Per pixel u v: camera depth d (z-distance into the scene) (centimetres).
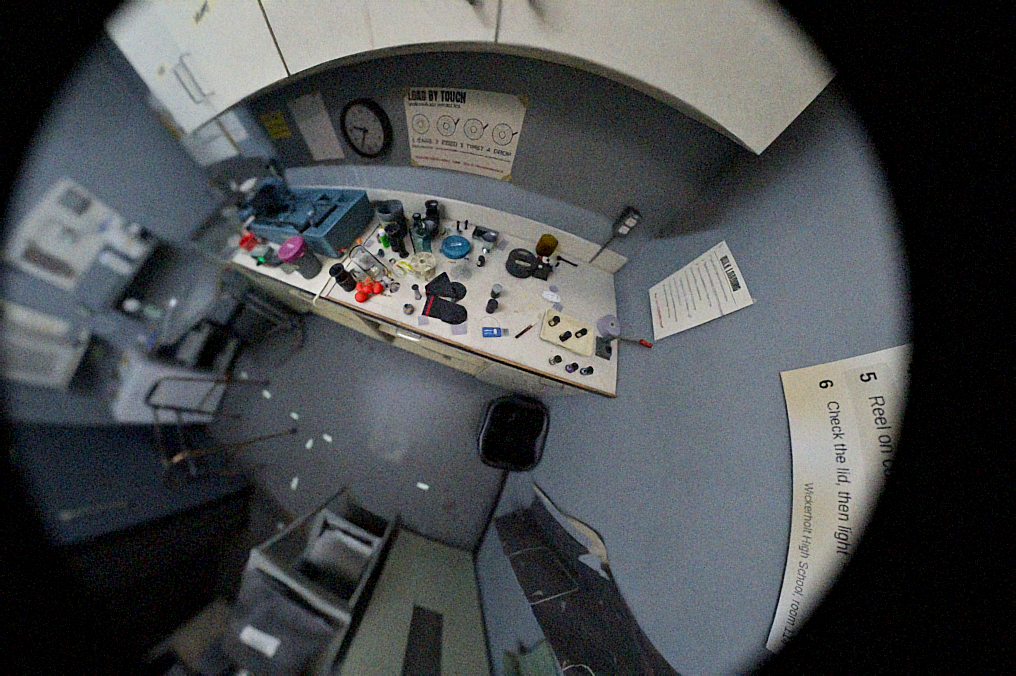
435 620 56.1
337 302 65.1
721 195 23.7
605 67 12.2
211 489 68.6
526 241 77.1
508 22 10.7
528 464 80.0
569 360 57.1
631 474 34.5
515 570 34.7
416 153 58.1
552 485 63.4
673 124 22.3
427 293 65.9
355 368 143.7
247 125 50.1
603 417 54.6
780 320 12.4
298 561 59.7
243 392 130.6
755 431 12.8
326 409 130.3
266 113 45.4
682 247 37.3
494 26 11.5
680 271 36.9
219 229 111.1
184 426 93.7
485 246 70.8
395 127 50.1
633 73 10.6
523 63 25.9
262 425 121.0
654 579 14.7
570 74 24.6
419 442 123.8
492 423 88.4
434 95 38.4
